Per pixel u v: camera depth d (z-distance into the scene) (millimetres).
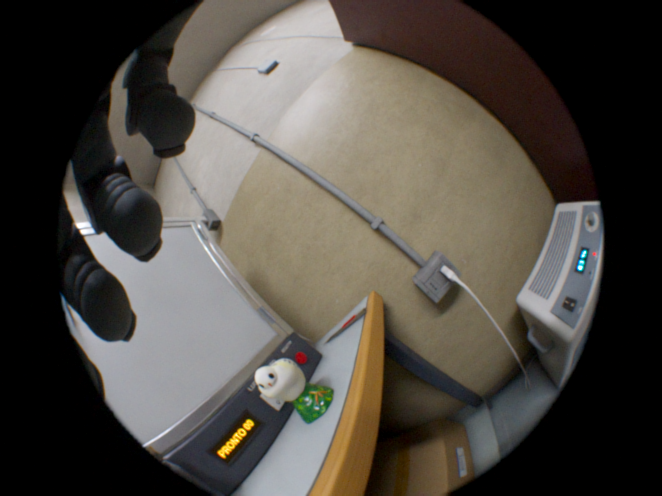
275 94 434
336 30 318
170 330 143
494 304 308
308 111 409
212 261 316
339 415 102
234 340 216
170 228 275
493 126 246
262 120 458
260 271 513
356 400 110
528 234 251
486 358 313
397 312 401
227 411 109
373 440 70
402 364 324
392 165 367
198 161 584
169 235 261
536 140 131
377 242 399
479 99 224
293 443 88
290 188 451
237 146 499
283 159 449
